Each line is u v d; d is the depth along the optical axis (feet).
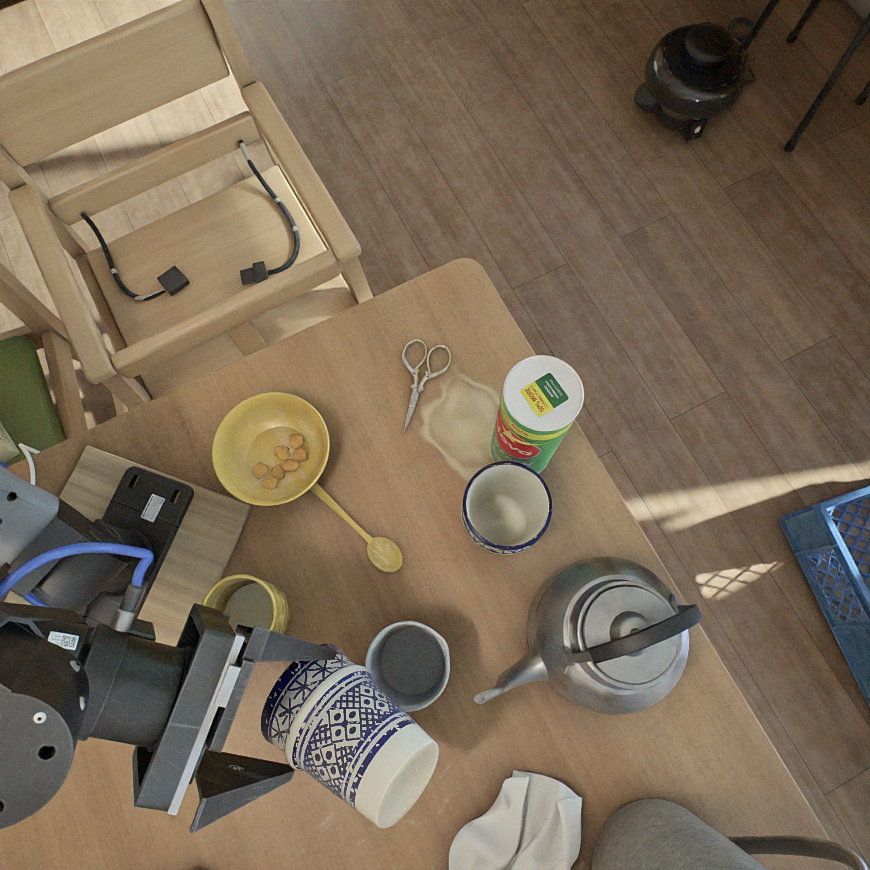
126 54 2.608
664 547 4.568
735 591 4.475
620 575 1.892
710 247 5.251
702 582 4.495
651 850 1.634
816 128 5.570
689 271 5.191
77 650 1.178
